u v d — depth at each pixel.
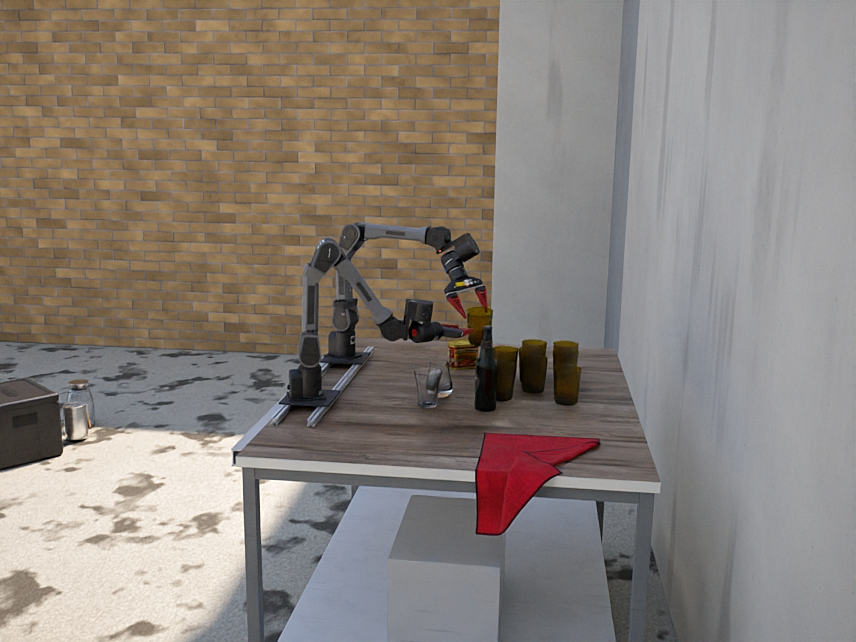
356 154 5.673
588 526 2.917
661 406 3.156
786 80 1.714
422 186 5.663
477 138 5.554
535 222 5.620
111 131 5.849
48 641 2.611
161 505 3.571
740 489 1.954
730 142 2.192
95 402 4.913
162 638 2.634
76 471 3.916
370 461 1.965
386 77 5.546
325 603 2.418
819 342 1.459
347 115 5.627
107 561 3.101
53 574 3.005
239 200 5.838
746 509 1.894
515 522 2.940
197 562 3.102
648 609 2.832
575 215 5.579
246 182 5.805
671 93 3.207
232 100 5.701
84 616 2.748
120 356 5.922
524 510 3.036
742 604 1.897
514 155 5.548
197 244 5.940
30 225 6.064
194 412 4.760
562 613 2.383
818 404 1.452
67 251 6.071
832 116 1.437
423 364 2.800
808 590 1.466
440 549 2.208
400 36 5.482
